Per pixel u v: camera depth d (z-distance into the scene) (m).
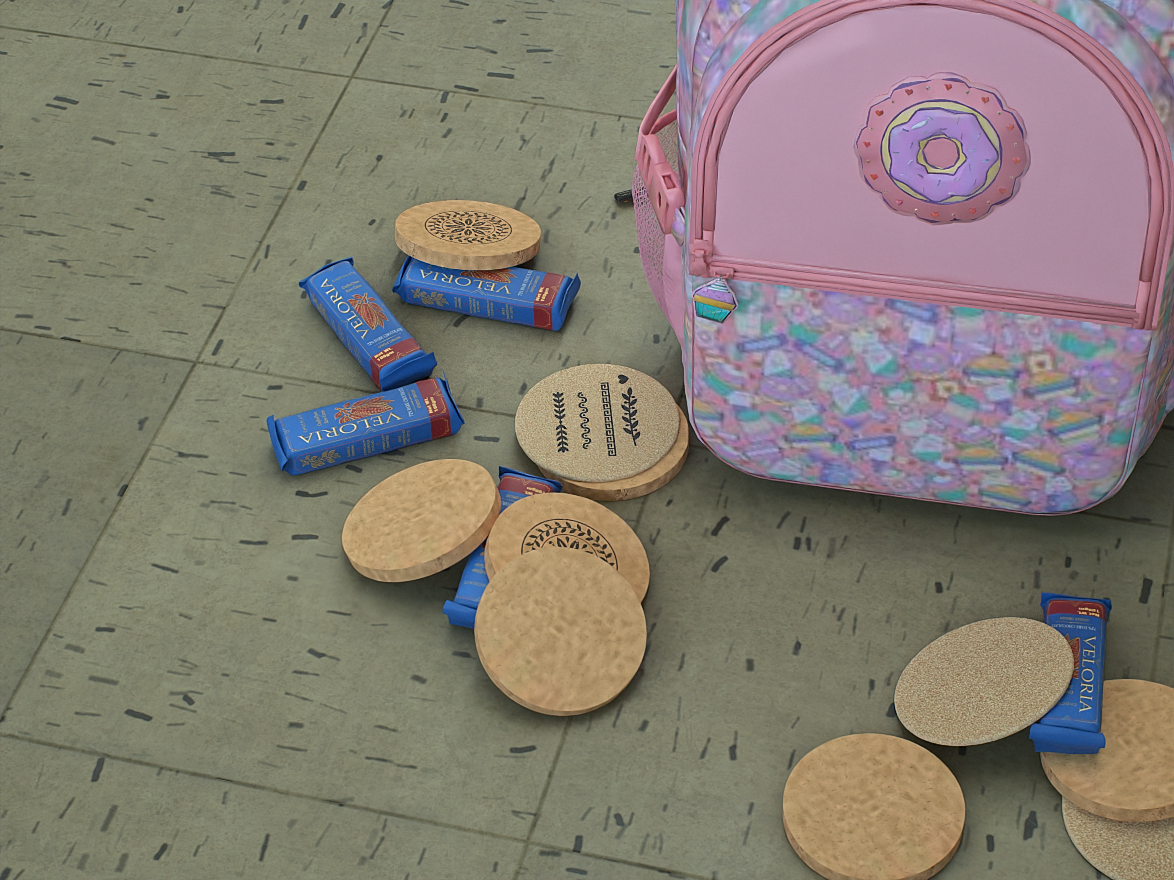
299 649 1.403
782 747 1.346
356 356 1.564
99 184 1.701
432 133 1.732
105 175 1.708
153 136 1.737
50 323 1.602
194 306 1.610
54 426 1.535
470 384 1.553
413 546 1.418
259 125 1.743
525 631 1.367
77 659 1.402
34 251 1.653
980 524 1.458
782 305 1.366
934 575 1.431
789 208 1.323
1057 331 1.340
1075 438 1.386
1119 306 1.318
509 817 1.317
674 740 1.351
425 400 1.510
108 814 1.325
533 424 1.507
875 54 1.256
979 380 1.370
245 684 1.386
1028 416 1.381
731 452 1.454
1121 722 1.335
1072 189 1.279
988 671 1.349
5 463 1.513
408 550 1.417
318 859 1.301
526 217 1.645
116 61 1.800
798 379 1.397
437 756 1.347
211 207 1.681
